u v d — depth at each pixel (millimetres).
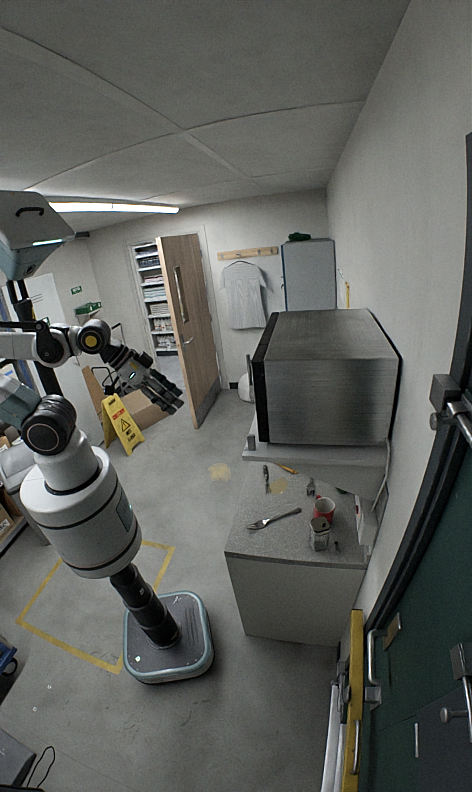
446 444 413
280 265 3246
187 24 345
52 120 584
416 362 566
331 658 1234
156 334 5723
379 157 680
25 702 1062
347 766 428
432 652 374
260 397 797
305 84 601
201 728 1001
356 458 759
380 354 684
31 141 663
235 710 1070
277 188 2549
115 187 1531
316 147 1227
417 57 319
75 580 1823
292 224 3015
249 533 1103
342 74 542
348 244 1523
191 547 2029
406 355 634
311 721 973
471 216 294
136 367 699
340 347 752
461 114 261
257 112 780
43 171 944
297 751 859
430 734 269
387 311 796
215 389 3927
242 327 3602
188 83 556
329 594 1035
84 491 759
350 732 504
